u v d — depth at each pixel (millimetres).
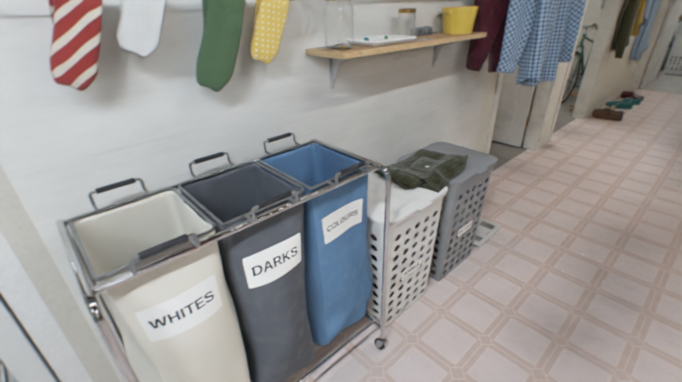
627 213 2349
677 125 3882
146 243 997
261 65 1146
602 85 4245
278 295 962
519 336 1518
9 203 830
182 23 949
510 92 3273
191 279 786
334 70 1338
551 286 1775
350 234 1172
